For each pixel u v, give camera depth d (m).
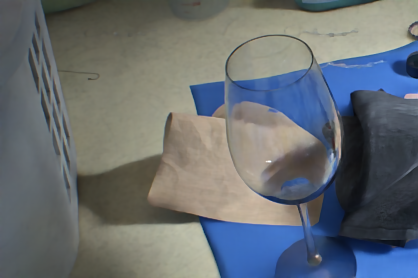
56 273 0.675
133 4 0.971
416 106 0.734
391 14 0.932
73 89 0.872
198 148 0.702
